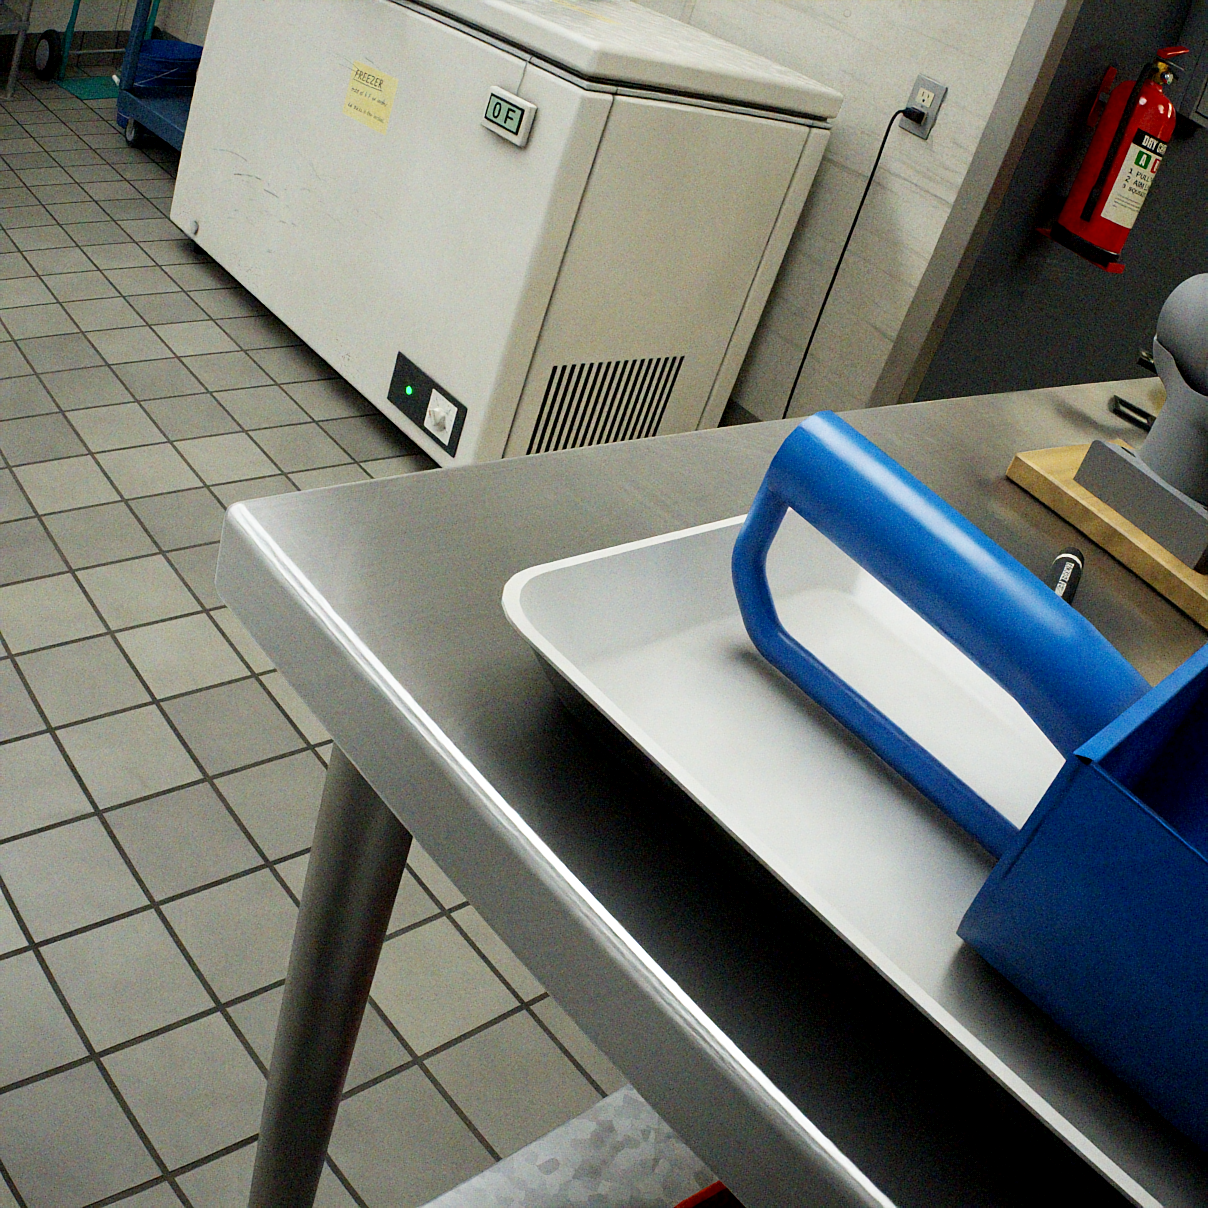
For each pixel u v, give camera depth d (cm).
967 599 33.7
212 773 148.0
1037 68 192.5
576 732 36.3
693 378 235.9
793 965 31.2
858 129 222.6
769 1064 28.2
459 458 210.3
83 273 251.5
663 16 233.0
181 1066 113.6
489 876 33.3
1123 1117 29.1
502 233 191.0
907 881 34.7
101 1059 110.6
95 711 149.4
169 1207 100.2
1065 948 28.0
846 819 36.2
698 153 196.7
